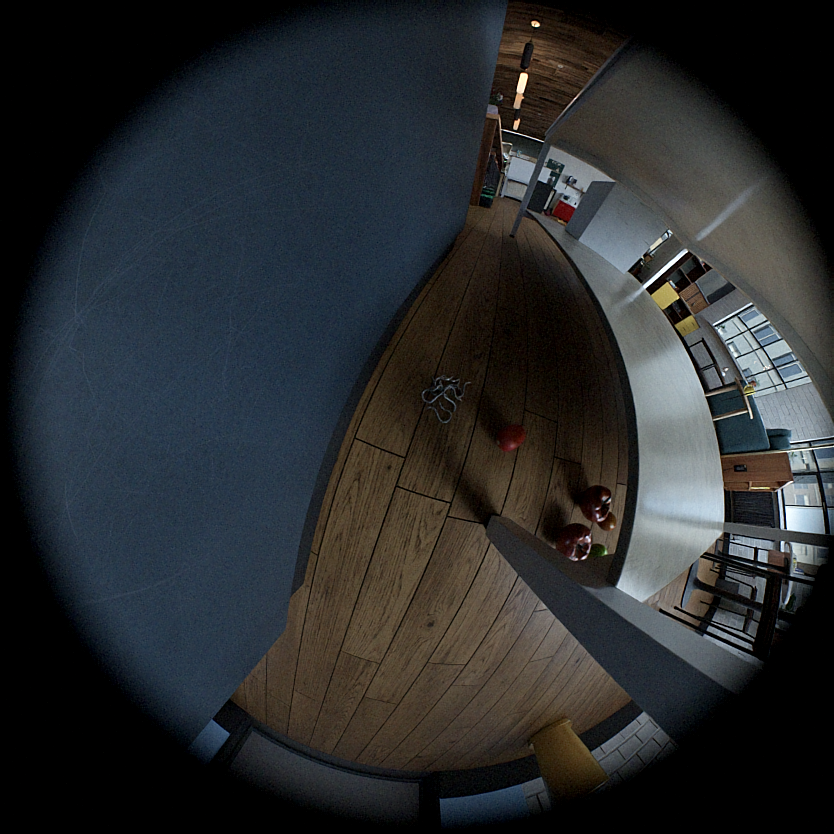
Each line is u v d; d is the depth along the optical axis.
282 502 0.114
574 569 0.075
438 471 0.285
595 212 0.233
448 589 0.205
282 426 0.108
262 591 0.063
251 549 0.067
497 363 0.363
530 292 0.488
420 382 0.336
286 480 0.120
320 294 0.101
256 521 0.078
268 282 0.056
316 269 0.084
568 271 0.670
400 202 0.114
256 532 0.076
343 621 0.152
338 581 0.193
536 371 0.366
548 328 0.426
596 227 0.280
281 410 0.104
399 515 0.255
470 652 0.131
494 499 0.271
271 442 0.097
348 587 0.190
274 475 0.103
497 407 0.329
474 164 0.203
